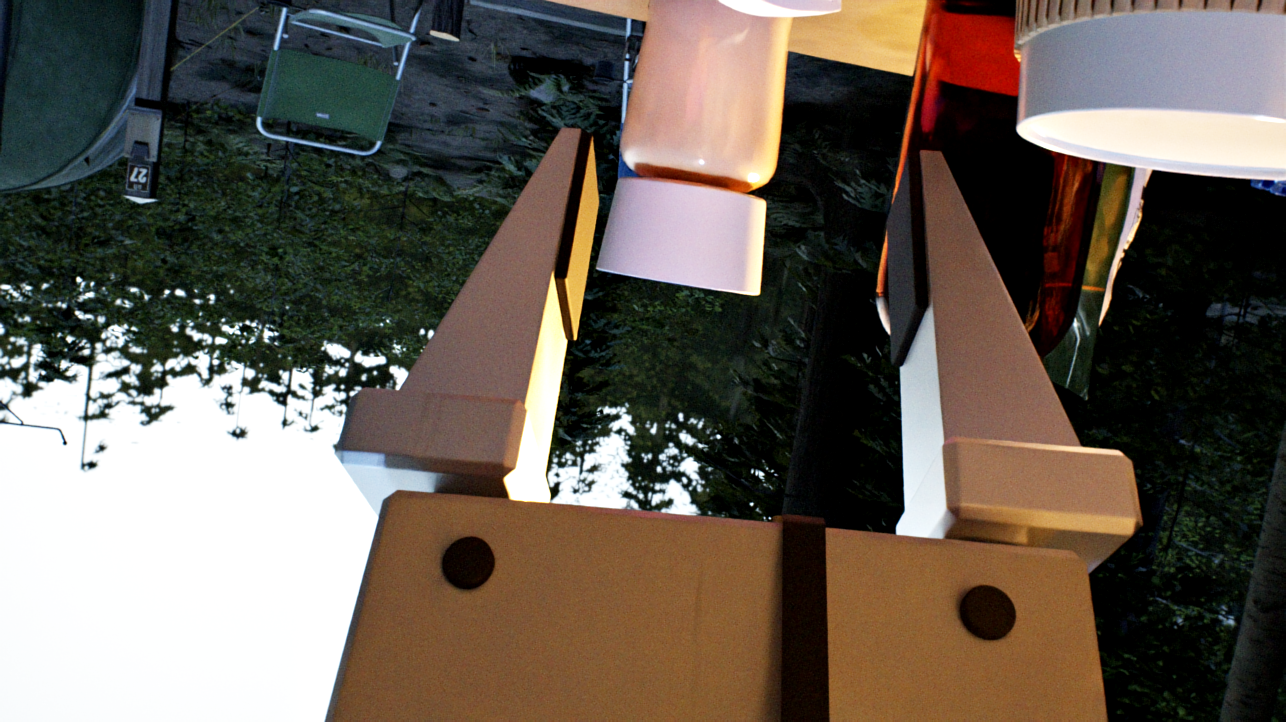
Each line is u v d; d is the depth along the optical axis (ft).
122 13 19.112
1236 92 0.519
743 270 1.739
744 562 0.379
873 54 2.072
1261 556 14.107
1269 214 17.282
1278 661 13.988
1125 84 0.552
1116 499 0.411
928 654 0.360
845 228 24.064
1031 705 0.350
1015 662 0.358
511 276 0.495
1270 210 17.257
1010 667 0.357
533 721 0.348
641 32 14.994
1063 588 0.372
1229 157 0.678
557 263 0.509
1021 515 0.409
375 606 0.371
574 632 0.365
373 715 0.350
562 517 0.389
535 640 0.363
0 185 21.132
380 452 0.425
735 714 0.349
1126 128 0.636
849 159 20.504
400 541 0.384
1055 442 0.439
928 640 0.362
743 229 1.730
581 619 0.367
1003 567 0.377
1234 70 0.518
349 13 12.162
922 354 0.498
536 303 0.485
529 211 0.521
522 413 0.438
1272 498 14.049
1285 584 13.855
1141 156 0.732
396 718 0.349
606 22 14.879
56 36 18.666
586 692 0.353
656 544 0.383
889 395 19.805
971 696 0.352
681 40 1.687
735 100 1.683
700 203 1.691
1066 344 1.892
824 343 24.571
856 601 0.370
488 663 0.359
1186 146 0.664
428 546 0.383
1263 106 0.515
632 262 1.714
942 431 0.444
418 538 0.385
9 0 8.282
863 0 1.689
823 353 24.558
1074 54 0.580
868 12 1.759
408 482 0.438
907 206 0.536
